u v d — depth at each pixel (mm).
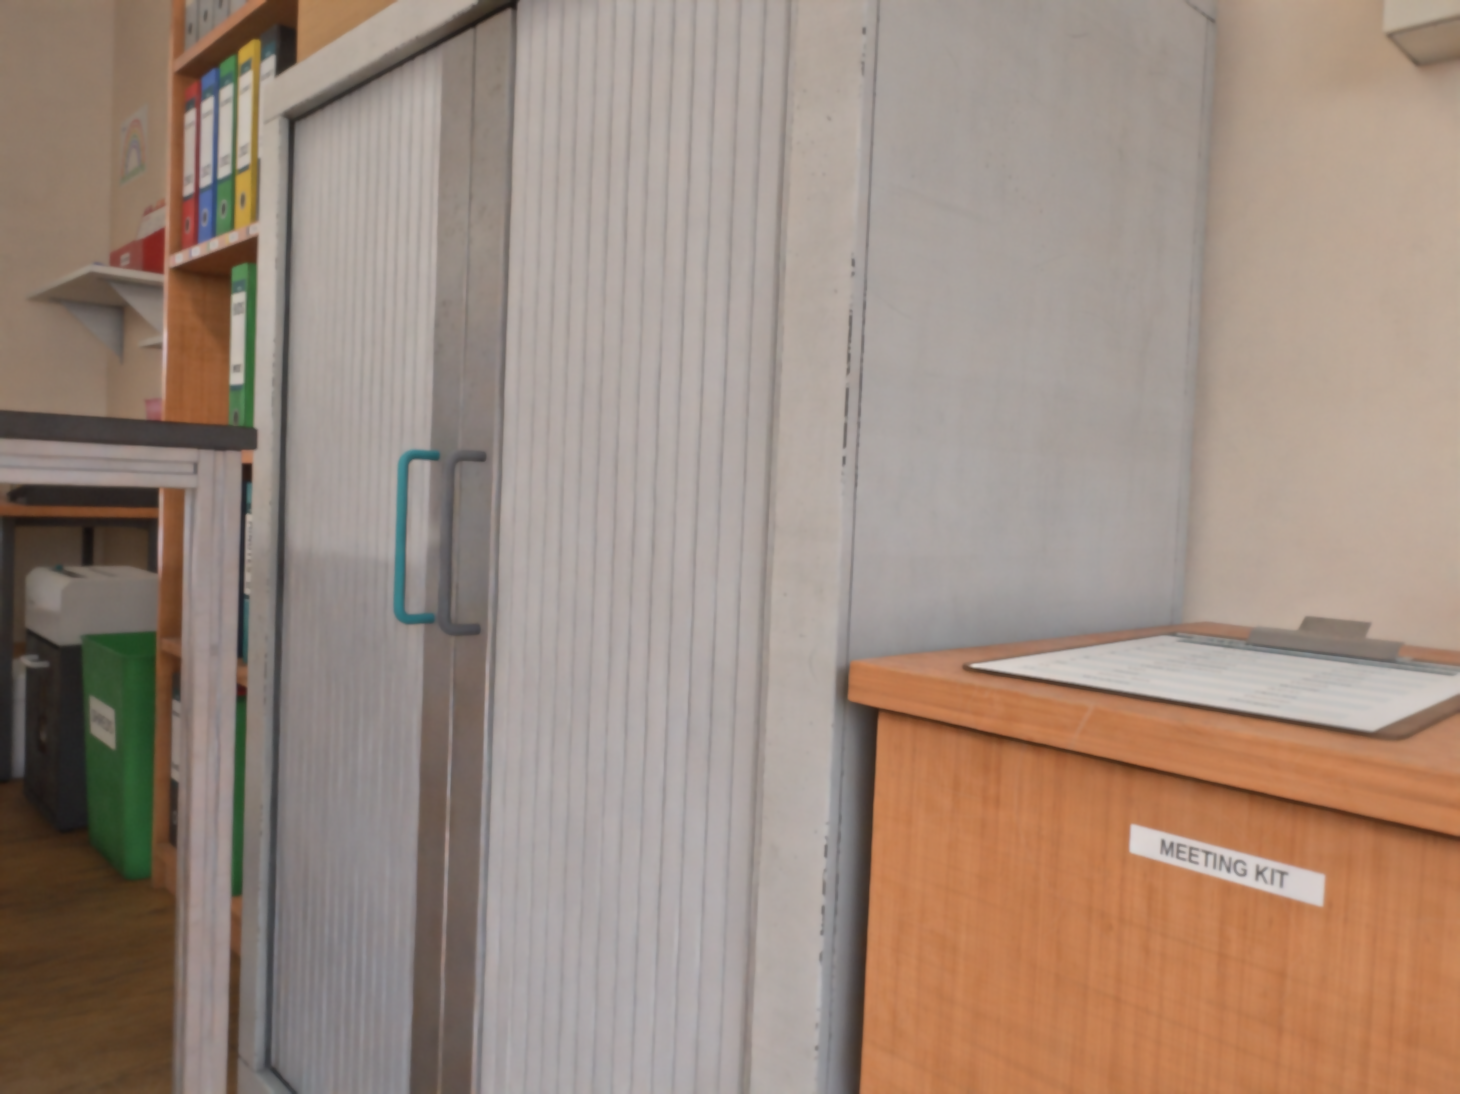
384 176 1194
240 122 1924
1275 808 503
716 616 804
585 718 922
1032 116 803
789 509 720
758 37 774
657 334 854
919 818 649
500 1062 1016
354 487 1246
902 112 704
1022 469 821
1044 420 837
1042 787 590
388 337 1186
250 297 1904
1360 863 477
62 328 3646
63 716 2488
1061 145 831
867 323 693
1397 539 902
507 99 1004
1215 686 608
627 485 881
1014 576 822
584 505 923
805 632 709
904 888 657
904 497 728
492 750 1028
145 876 2258
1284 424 967
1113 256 891
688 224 828
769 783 733
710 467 809
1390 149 907
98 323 3552
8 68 3504
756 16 775
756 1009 741
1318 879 489
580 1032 925
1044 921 589
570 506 938
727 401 796
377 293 1205
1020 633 832
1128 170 900
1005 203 786
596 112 913
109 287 3198
